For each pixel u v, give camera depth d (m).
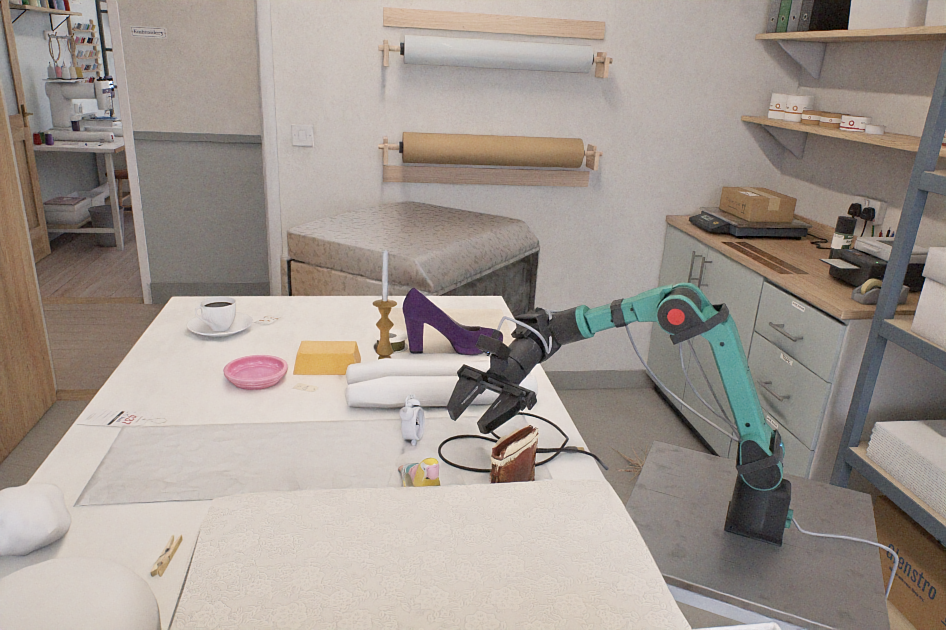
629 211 3.234
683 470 1.323
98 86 5.388
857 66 2.768
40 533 0.885
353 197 3.012
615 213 3.227
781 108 3.004
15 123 4.692
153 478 1.080
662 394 3.480
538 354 1.195
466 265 2.225
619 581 0.795
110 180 5.199
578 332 1.177
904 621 1.941
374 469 1.135
